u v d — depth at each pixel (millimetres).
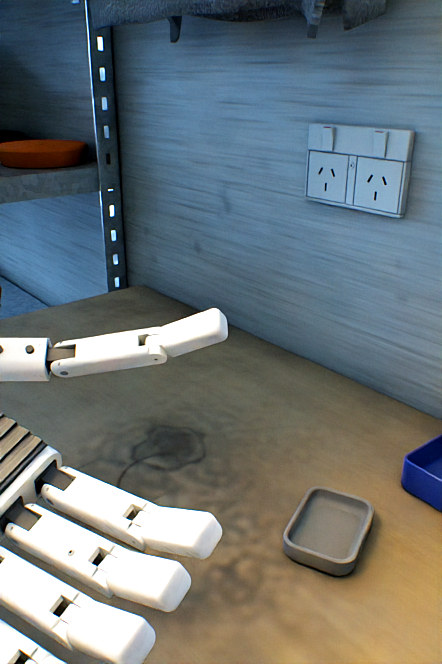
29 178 804
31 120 1079
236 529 429
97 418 565
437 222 521
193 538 197
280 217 664
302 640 345
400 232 552
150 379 638
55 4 912
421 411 586
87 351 276
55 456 249
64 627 195
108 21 626
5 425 245
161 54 749
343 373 652
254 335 752
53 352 280
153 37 753
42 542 221
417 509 450
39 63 1000
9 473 232
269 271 701
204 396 605
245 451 518
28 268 1273
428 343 559
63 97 968
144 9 589
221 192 730
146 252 896
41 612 199
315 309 660
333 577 389
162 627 353
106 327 767
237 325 773
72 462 502
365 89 541
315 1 426
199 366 667
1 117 1177
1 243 1359
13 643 192
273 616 361
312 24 433
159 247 866
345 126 558
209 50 682
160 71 760
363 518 432
